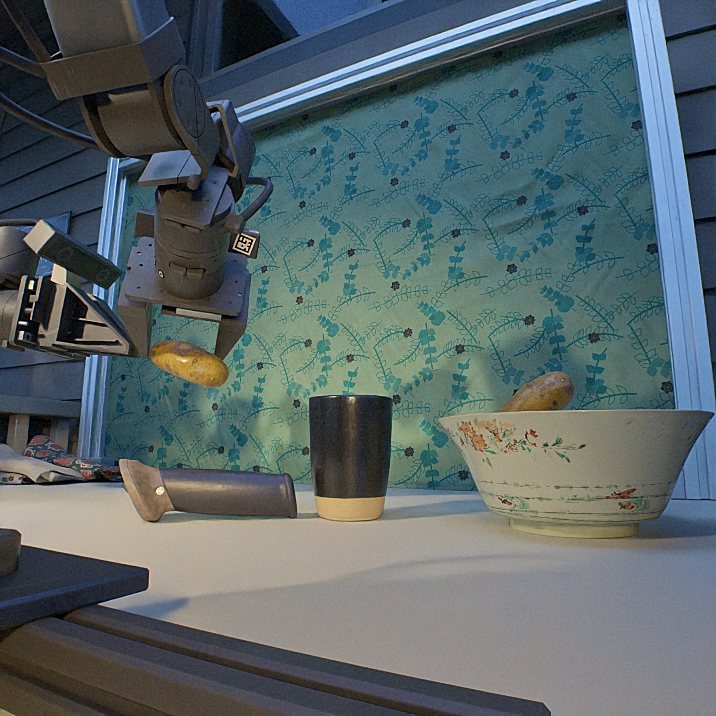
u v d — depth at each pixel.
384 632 0.163
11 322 0.521
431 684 0.082
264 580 0.227
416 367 0.802
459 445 0.385
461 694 0.079
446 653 0.145
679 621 0.169
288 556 0.279
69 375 1.411
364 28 1.146
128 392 1.096
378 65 0.892
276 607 0.188
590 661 0.138
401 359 0.815
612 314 0.684
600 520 0.321
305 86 0.952
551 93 0.772
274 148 1.016
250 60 1.298
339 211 0.917
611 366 0.674
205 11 1.463
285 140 1.006
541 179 0.758
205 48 1.445
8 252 0.551
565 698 0.117
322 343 0.888
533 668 0.134
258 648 0.097
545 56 0.785
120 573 0.130
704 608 0.182
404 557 0.279
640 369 0.657
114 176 1.183
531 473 0.330
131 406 1.085
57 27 0.288
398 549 0.301
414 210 0.848
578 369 0.693
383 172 0.888
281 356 0.924
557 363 0.706
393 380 0.816
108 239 1.153
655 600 0.194
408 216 0.851
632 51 0.712
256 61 1.288
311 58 1.198
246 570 0.246
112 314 0.559
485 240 0.783
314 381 0.883
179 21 1.458
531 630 0.164
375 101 0.921
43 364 1.481
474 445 0.360
